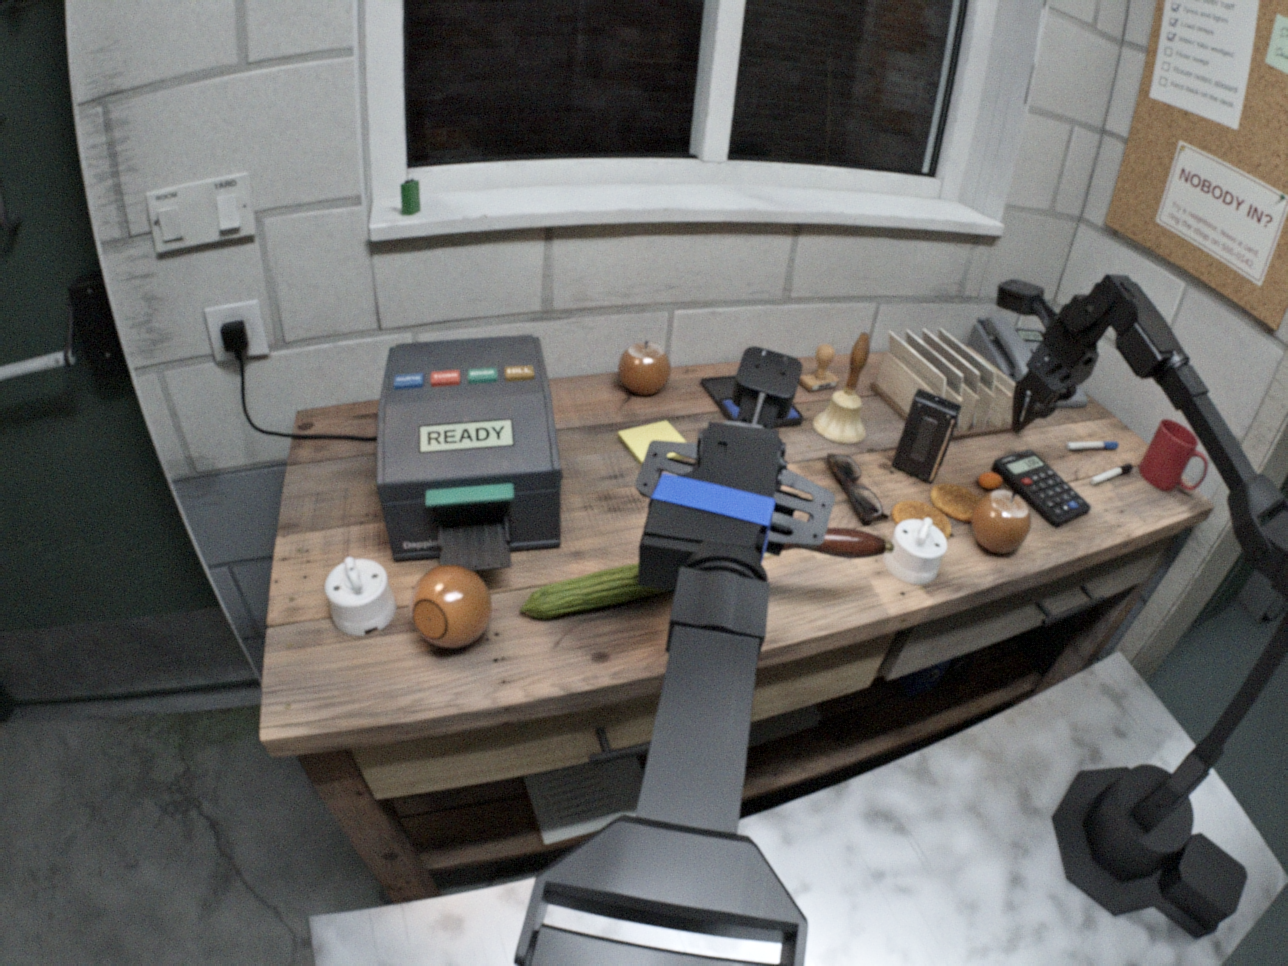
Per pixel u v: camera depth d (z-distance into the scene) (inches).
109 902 39.89
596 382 42.13
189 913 41.69
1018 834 26.26
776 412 20.08
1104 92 40.55
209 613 54.12
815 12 161.36
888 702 53.27
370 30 30.64
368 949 20.95
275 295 33.66
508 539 27.64
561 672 25.36
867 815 27.36
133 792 48.98
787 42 165.49
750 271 42.34
